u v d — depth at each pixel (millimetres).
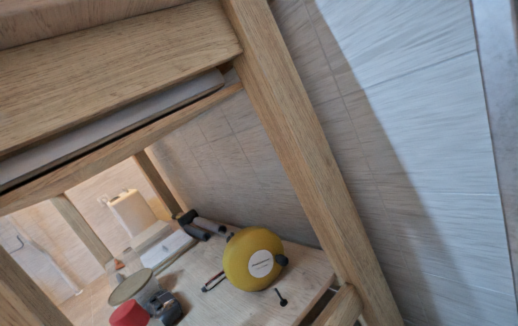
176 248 1079
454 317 549
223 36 408
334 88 467
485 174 365
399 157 447
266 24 425
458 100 342
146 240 1314
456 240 451
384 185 500
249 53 421
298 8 435
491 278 442
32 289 294
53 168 356
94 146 365
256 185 876
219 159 978
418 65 354
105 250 1473
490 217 390
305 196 520
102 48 318
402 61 365
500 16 164
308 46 459
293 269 676
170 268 1024
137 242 1346
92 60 312
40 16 252
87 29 310
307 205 531
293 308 562
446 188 416
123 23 331
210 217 1477
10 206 349
